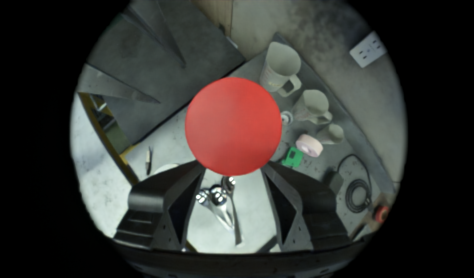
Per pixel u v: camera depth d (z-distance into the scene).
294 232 0.073
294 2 0.331
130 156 0.404
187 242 0.410
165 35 0.089
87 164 0.371
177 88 0.492
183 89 0.494
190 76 0.503
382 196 0.472
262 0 0.400
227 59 0.527
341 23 0.279
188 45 0.519
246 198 0.423
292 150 0.434
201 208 0.406
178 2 0.545
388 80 0.268
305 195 0.069
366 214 0.455
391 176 0.406
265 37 0.504
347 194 0.450
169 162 0.414
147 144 0.415
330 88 0.427
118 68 0.480
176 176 0.087
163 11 0.531
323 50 0.364
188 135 0.111
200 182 0.123
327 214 0.067
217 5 0.579
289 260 0.050
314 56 0.399
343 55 0.328
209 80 0.508
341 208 0.448
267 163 0.119
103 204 0.362
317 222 0.063
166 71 0.497
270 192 0.112
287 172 0.098
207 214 0.405
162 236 0.063
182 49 0.515
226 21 0.614
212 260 0.050
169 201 0.071
